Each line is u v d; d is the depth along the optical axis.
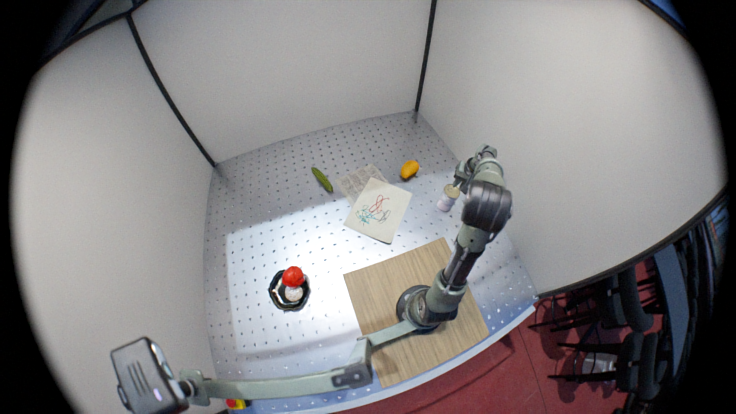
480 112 0.760
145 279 0.367
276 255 0.763
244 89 0.781
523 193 0.664
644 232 0.203
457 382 0.988
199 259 0.703
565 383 0.778
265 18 0.560
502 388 0.908
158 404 0.061
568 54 0.301
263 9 0.525
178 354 0.366
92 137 0.203
